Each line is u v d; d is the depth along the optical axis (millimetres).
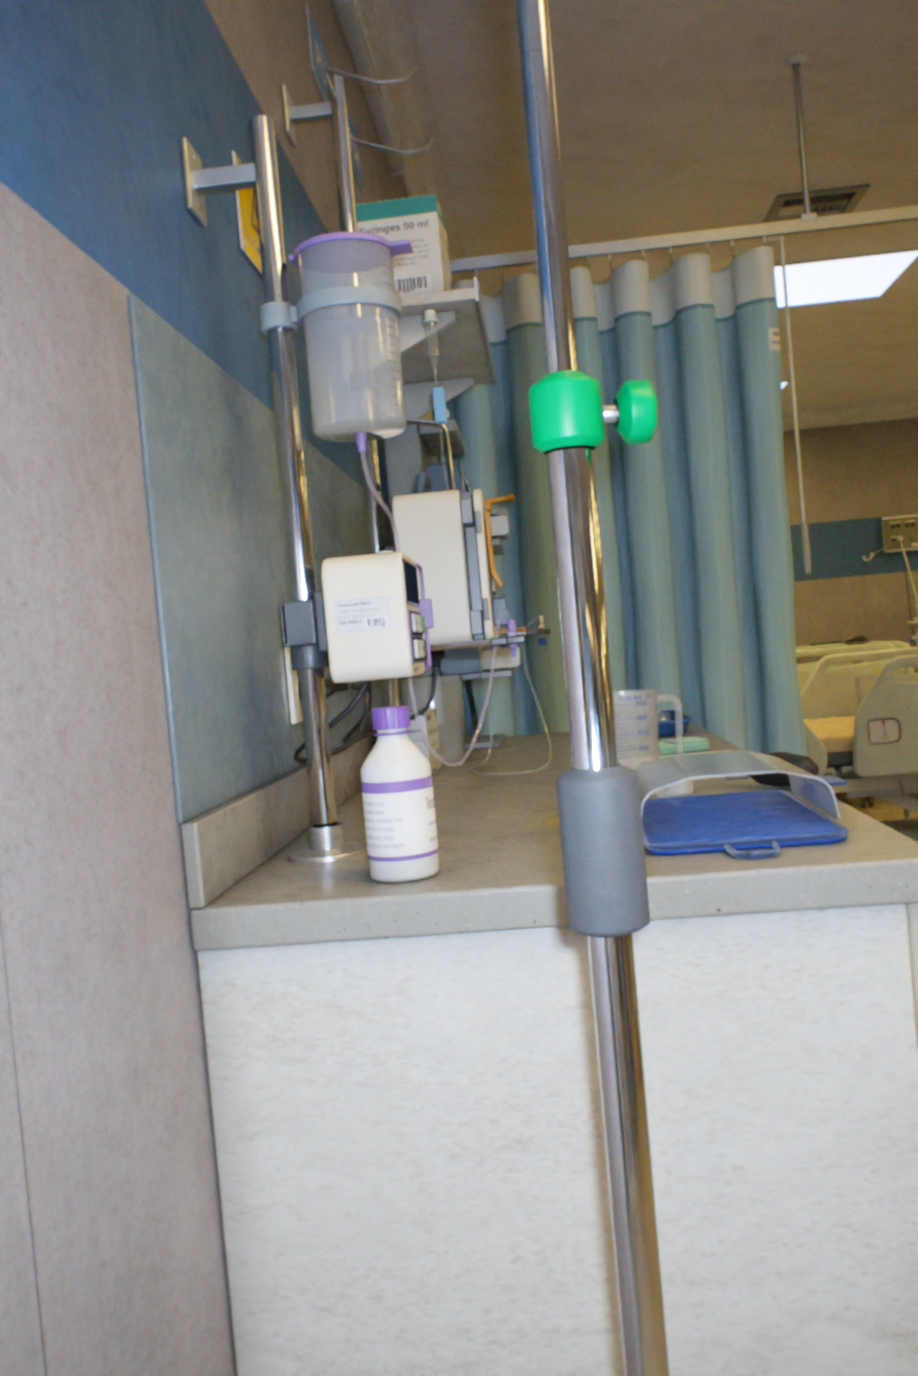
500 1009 892
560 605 595
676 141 3422
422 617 1074
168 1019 842
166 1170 813
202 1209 880
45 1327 618
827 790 1003
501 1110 894
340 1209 907
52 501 717
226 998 909
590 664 586
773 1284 883
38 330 718
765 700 3038
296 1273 912
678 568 3123
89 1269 677
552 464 589
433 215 1839
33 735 664
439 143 3270
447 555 1528
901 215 2968
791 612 3011
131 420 872
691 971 879
